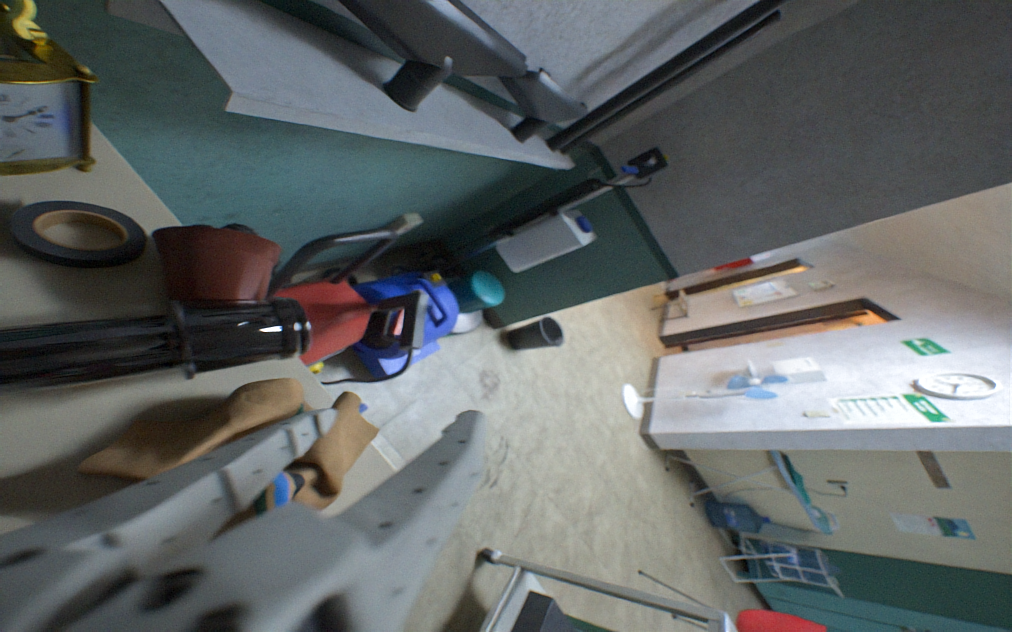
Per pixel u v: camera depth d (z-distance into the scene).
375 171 0.666
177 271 0.239
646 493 2.463
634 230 1.328
